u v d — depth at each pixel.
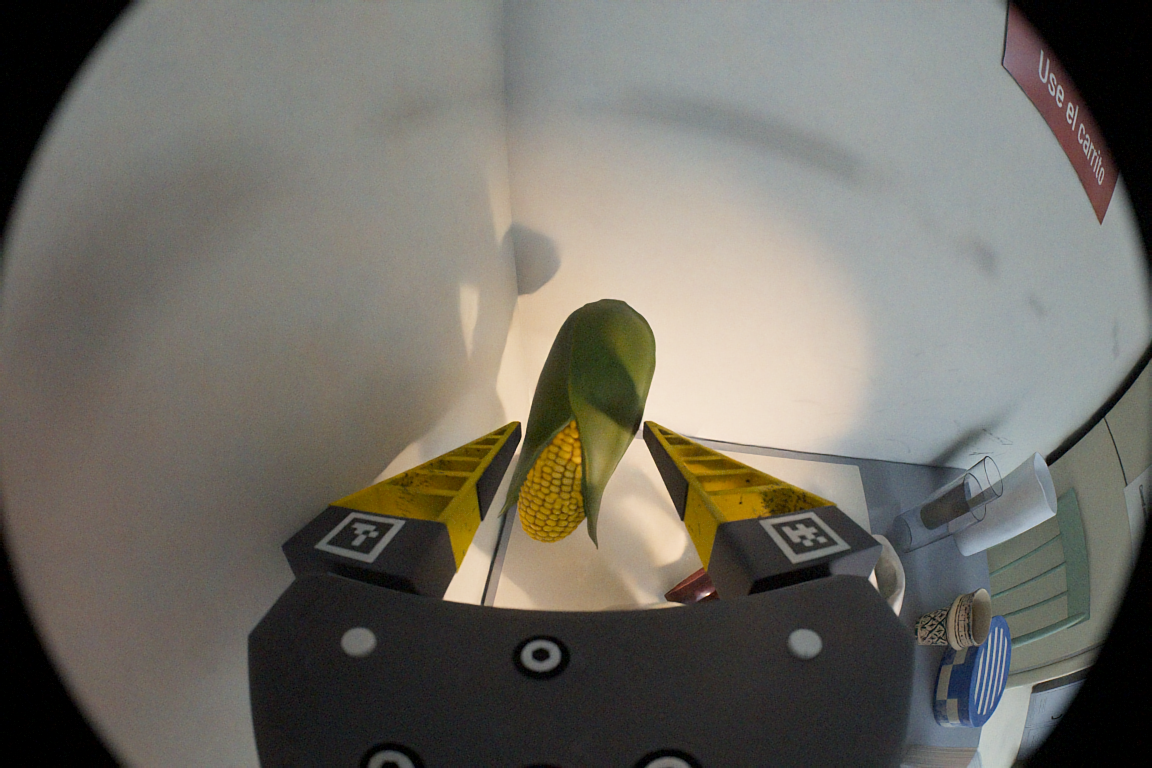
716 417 0.362
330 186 0.063
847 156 0.125
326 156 0.057
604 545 0.319
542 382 0.169
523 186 0.194
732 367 0.295
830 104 0.104
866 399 0.286
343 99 0.052
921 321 0.190
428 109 0.089
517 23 0.105
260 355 0.055
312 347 0.073
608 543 0.320
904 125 0.089
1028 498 0.137
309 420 0.075
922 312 0.184
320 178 0.059
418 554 0.063
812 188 0.151
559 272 0.248
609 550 0.316
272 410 0.061
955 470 0.351
